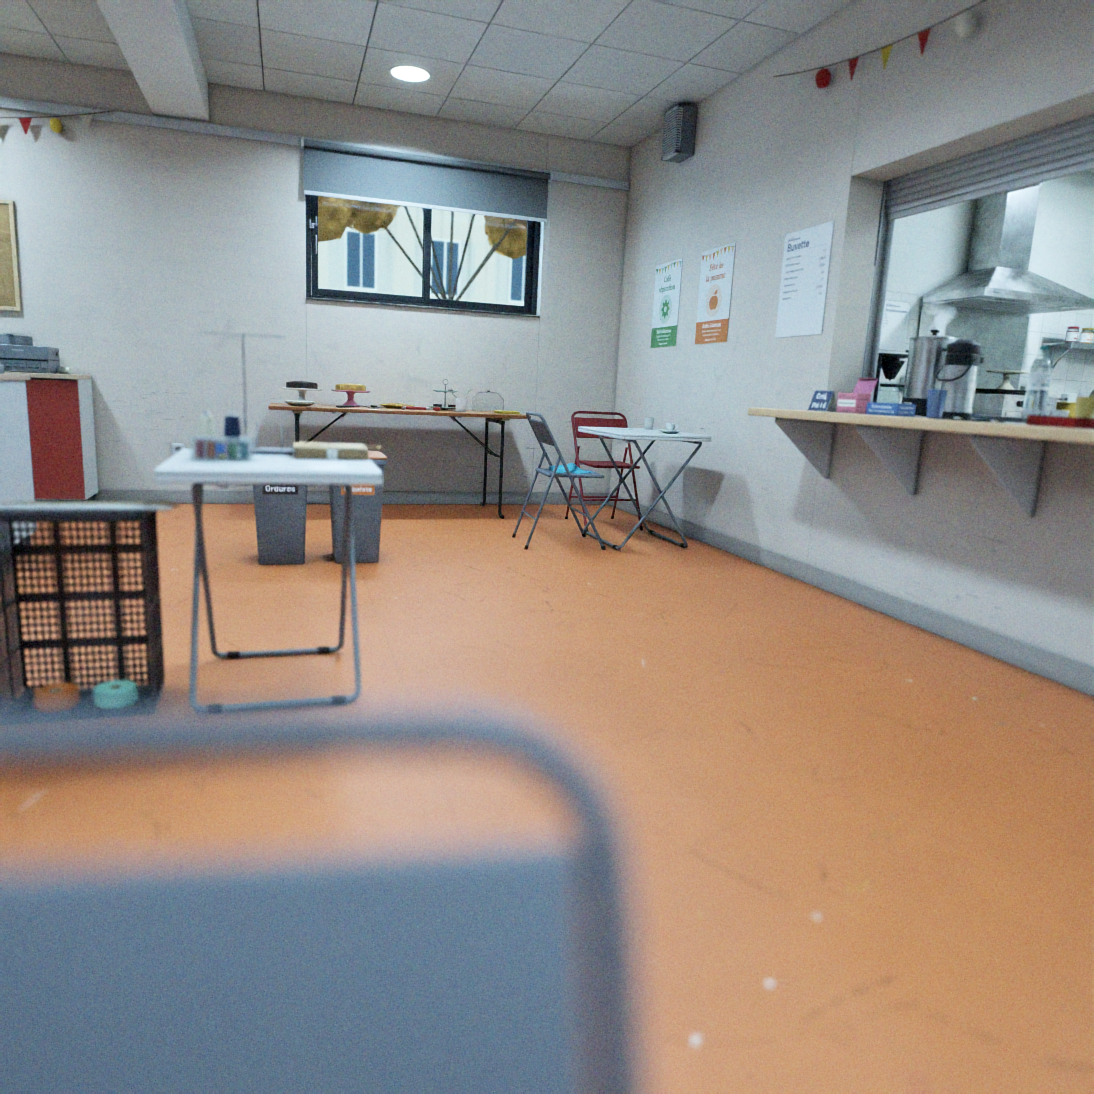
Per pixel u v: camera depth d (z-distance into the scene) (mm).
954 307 5019
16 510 2044
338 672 2586
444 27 4324
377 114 5660
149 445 5641
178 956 278
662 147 5447
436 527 5318
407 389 6123
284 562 4039
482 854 306
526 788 1894
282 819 1706
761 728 2309
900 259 4832
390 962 289
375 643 2892
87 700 2244
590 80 4967
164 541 4451
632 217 6271
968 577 3214
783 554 4426
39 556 3952
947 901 1531
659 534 5357
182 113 5193
